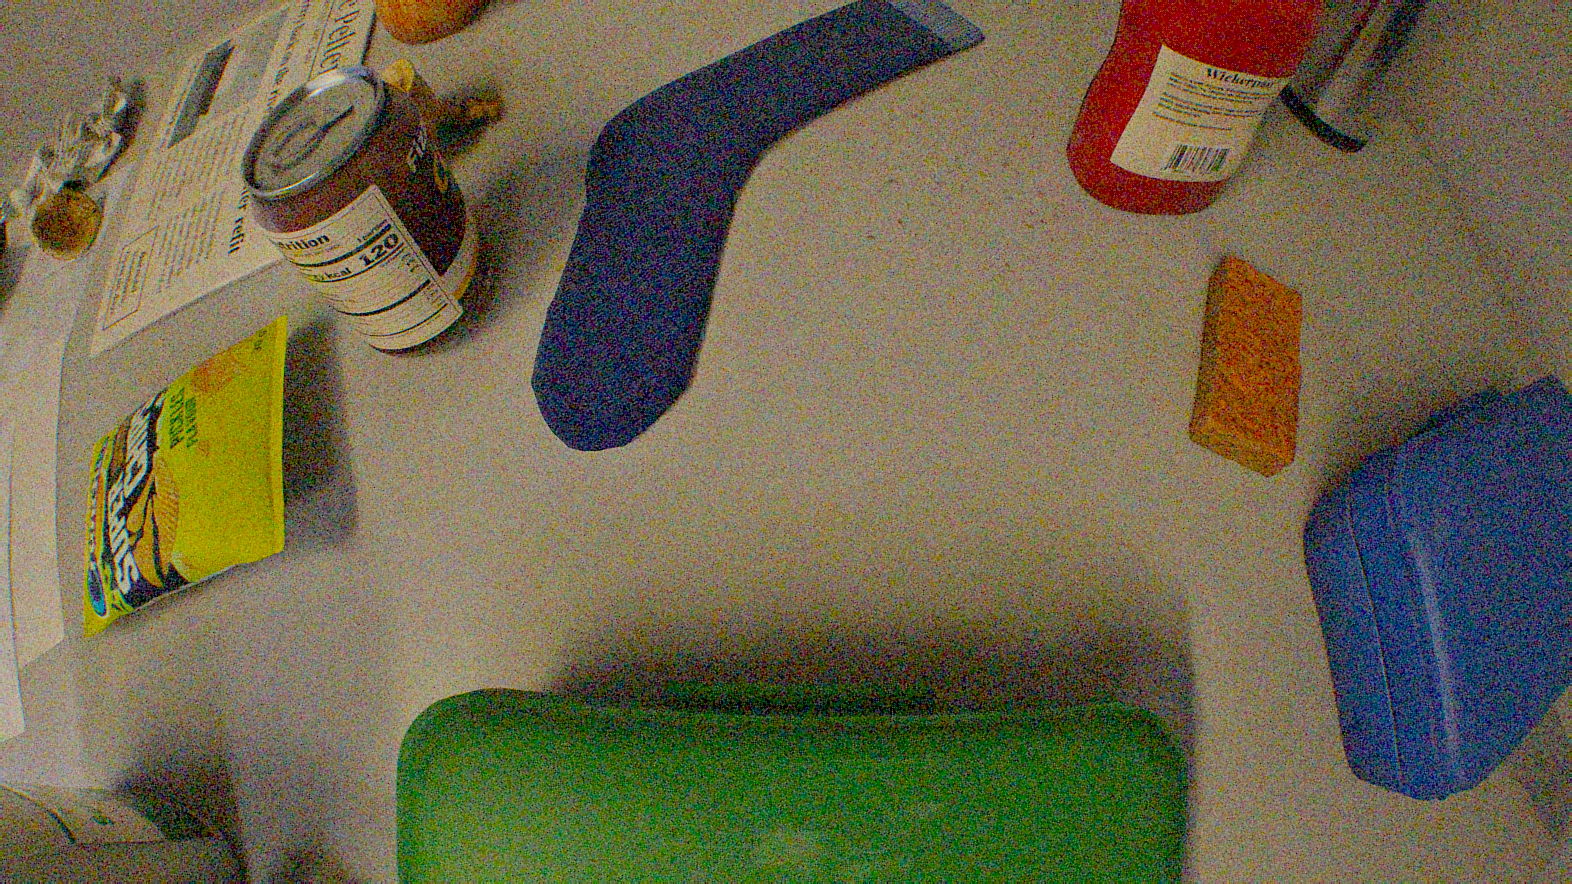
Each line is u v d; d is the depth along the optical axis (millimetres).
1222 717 222
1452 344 268
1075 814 151
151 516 218
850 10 331
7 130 596
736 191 296
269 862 212
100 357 297
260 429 238
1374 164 310
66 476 273
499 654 241
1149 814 149
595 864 152
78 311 312
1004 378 268
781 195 298
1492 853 176
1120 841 148
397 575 251
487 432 268
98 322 300
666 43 336
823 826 154
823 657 238
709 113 307
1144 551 244
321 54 356
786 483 258
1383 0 208
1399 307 276
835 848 152
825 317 278
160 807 196
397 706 235
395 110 191
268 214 182
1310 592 234
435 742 164
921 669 235
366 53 355
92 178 356
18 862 95
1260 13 171
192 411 234
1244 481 251
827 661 238
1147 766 154
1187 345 270
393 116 190
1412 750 163
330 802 222
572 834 155
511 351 279
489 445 266
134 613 247
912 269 284
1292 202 297
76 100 642
